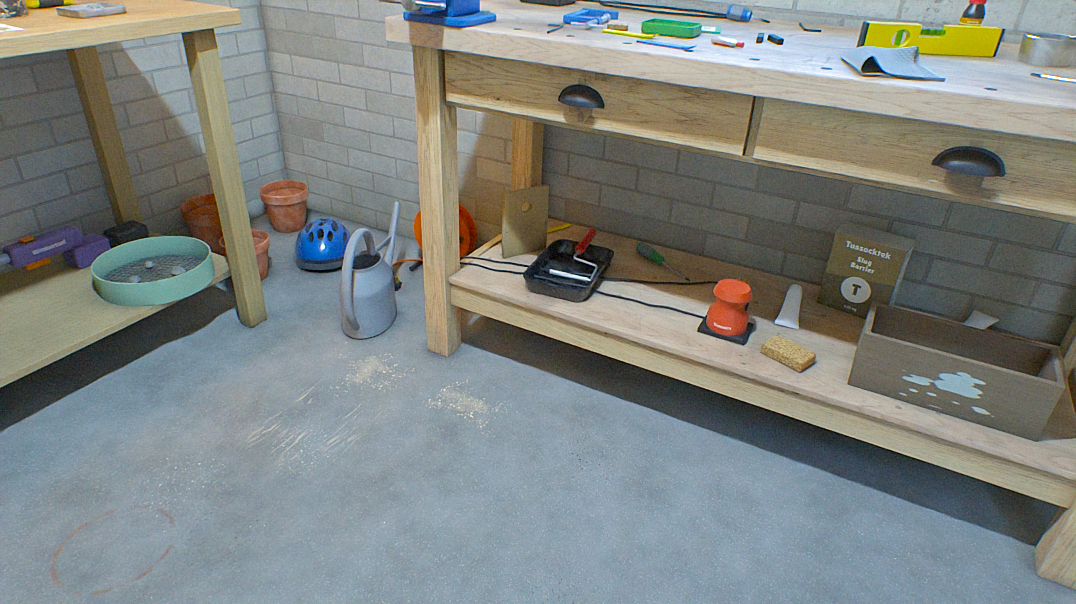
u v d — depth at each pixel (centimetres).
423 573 130.1
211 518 139.8
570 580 129.9
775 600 127.7
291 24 241.2
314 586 126.9
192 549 133.1
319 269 228.8
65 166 201.5
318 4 231.7
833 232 180.6
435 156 163.5
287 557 132.2
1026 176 108.9
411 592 126.5
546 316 170.6
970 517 147.1
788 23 160.7
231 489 146.7
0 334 164.0
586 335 166.9
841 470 158.0
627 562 133.9
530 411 172.4
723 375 152.8
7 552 131.2
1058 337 165.4
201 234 229.5
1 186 188.4
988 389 131.7
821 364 151.5
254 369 183.5
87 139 204.9
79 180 206.0
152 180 226.3
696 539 139.4
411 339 198.5
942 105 105.5
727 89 120.0
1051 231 157.0
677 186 196.4
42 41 130.3
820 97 113.3
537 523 141.5
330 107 248.7
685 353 154.3
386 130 240.4
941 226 167.6
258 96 254.0
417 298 218.8
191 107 231.6
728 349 155.4
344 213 268.5
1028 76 115.8
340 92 243.4
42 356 157.0
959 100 104.2
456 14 142.7
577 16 147.6
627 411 173.7
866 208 174.2
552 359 192.2
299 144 264.6
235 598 124.3
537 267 182.4
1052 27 142.0
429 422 167.5
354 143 250.4
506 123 215.4
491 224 235.2
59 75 193.7
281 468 152.5
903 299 179.2
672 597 127.5
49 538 134.3
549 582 129.4
